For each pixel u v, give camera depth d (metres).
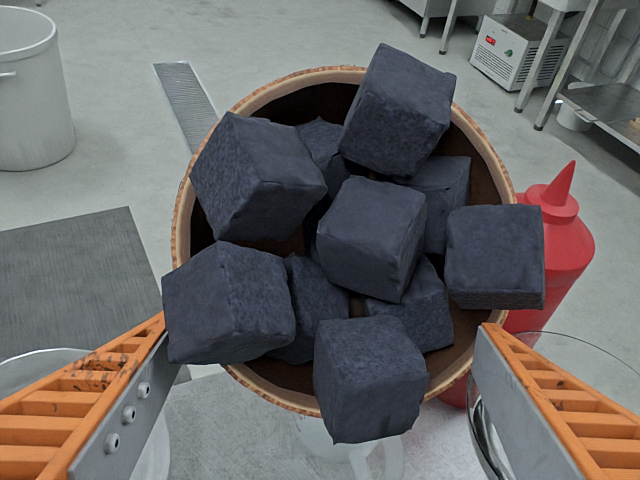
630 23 2.731
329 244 0.134
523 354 0.131
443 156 0.164
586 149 2.634
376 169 0.144
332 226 0.134
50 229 1.736
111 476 0.101
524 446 0.113
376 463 0.400
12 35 1.946
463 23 3.830
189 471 0.378
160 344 0.129
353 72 0.154
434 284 0.151
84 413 0.103
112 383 0.109
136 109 2.373
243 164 0.121
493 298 0.135
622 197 2.342
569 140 2.683
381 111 0.128
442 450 0.415
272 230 0.137
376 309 0.149
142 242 1.752
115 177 1.990
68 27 2.919
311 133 0.158
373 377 0.123
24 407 0.102
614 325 1.745
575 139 2.699
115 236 1.750
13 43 1.964
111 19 3.076
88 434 0.093
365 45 3.283
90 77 2.535
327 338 0.133
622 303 1.829
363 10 3.765
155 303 1.564
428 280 0.153
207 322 0.118
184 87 2.583
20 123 1.805
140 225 1.812
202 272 0.123
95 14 3.099
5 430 0.094
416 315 0.151
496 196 0.161
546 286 0.329
